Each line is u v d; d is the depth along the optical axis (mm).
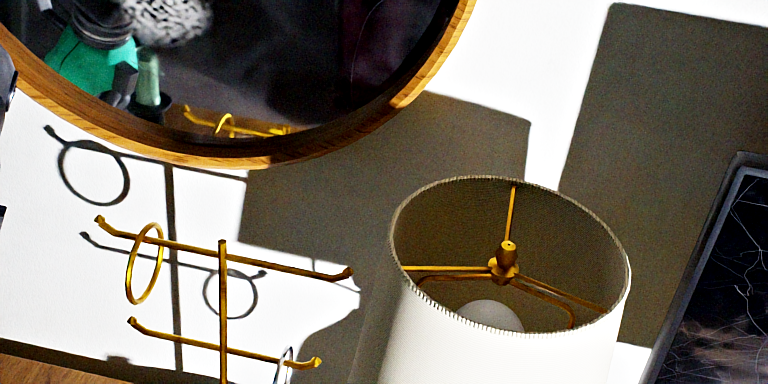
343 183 756
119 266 870
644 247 734
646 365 626
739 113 648
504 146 703
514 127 691
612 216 722
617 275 592
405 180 741
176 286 870
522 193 643
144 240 691
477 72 669
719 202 528
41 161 808
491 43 653
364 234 785
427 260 683
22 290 918
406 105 663
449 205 647
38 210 846
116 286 887
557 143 692
